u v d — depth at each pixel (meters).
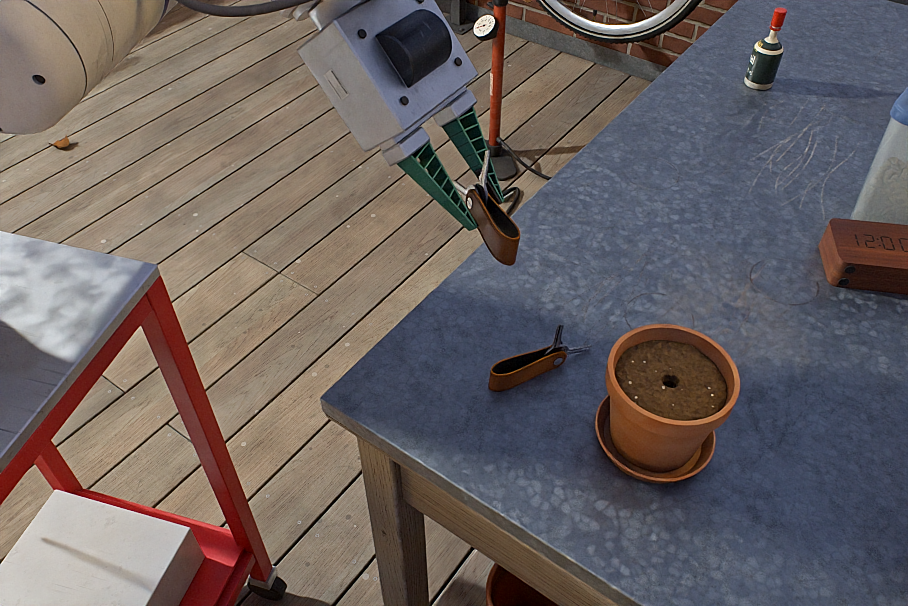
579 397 0.688
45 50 0.419
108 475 1.636
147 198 2.294
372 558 1.512
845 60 1.109
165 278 2.056
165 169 2.395
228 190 2.322
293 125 2.567
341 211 2.251
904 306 0.767
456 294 0.778
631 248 0.827
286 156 2.444
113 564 1.163
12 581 1.145
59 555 1.173
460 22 3.046
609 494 0.620
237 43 2.960
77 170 2.391
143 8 0.499
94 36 0.453
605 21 2.735
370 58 0.507
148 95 2.697
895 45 1.140
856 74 1.082
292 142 2.498
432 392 0.692
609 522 0.603
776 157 0.943
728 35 1.162
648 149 0.955
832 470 0.636
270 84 2.750
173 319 0.911
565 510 0.610
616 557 0.583
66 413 0.760
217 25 3.064
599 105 2.654
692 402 0.585
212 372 1.832
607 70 2.818
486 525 0.698
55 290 0.828
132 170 2.392
